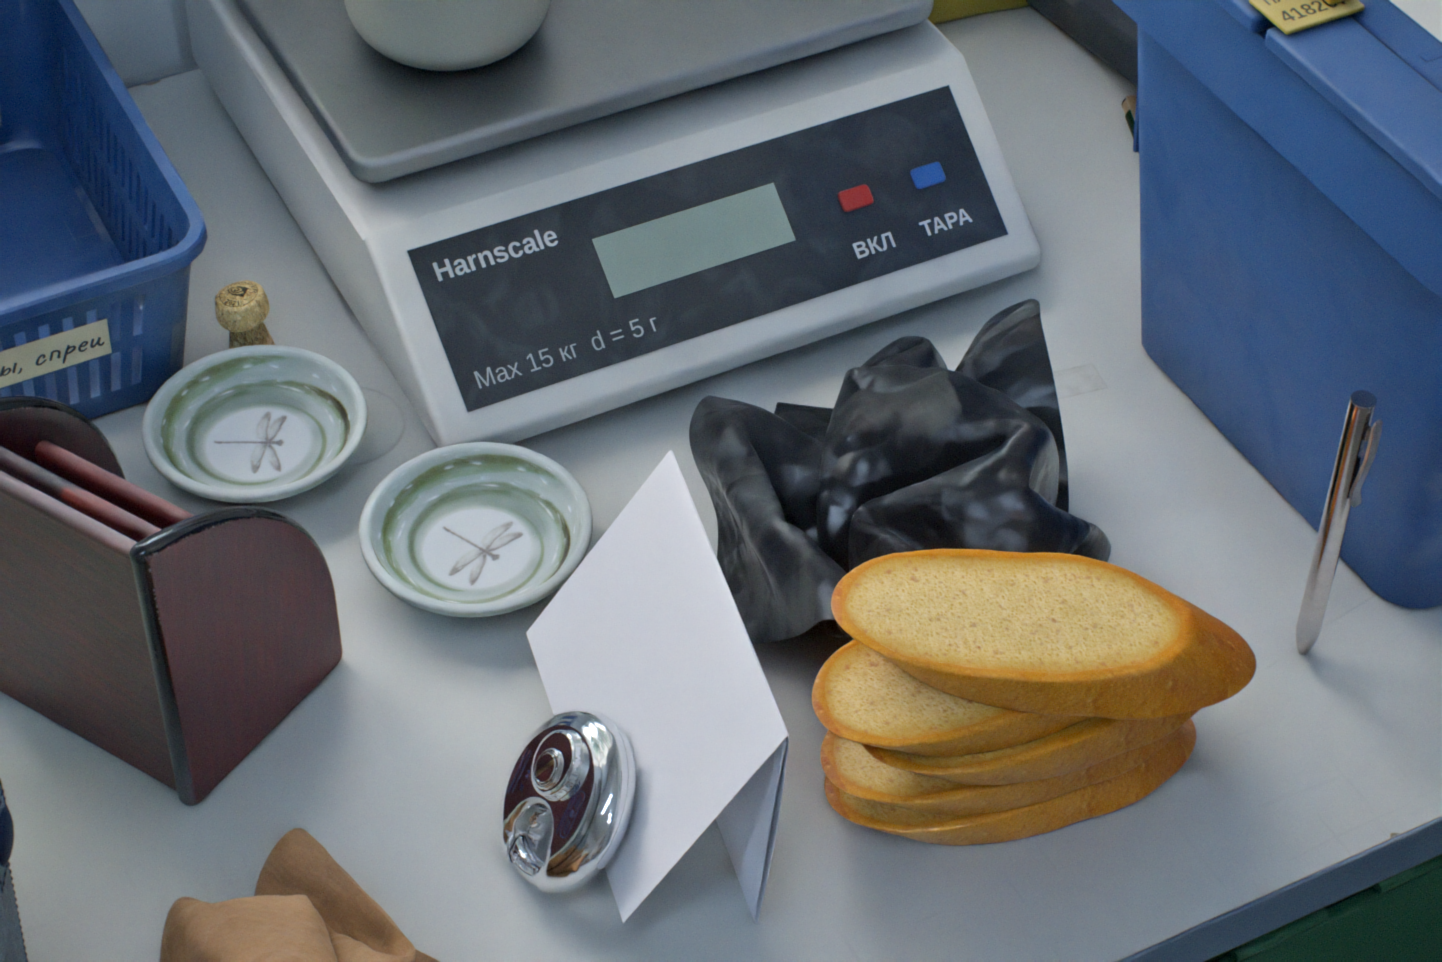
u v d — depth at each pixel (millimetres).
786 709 1090
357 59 1222
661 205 1211
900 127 1253
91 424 1080
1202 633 991
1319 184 1010
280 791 1057
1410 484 1076
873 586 997
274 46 1233
